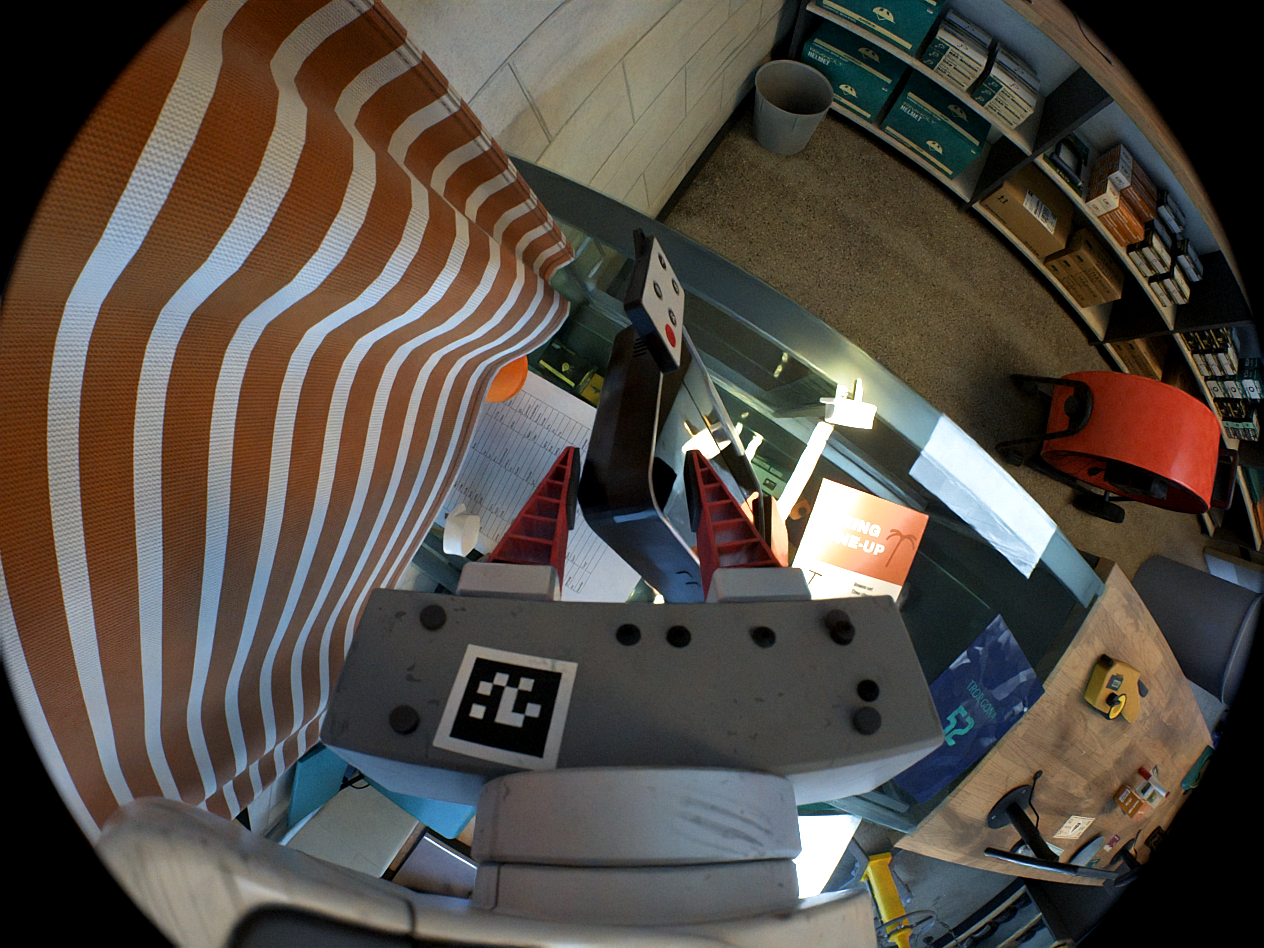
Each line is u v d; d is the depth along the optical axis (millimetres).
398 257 118
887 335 1300
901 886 1427
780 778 69
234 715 163
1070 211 906
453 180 151
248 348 104
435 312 160
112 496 68
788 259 1312
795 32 887
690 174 1244
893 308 1286
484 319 195
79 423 54
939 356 1283
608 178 828
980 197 1050
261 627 159
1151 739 448
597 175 781
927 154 1072
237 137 50
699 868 51
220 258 66
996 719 468
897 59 888
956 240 1217
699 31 648
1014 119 682
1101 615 457
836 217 1271
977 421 1288
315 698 240
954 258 1228
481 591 112
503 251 179
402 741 73
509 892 51
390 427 200
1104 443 750
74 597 56
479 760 72
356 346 151
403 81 94
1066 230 922
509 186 174
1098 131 603
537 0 333
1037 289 1186
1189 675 753
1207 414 501
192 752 130
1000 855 381
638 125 766
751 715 81
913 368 1301
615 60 541
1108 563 461
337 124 79
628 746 76
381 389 183
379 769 78
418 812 1221
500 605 100
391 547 262
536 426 497
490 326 206
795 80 1053
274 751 229
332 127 75
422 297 144
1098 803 480
